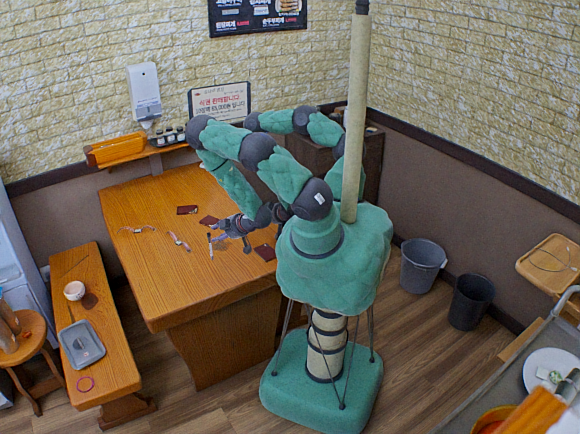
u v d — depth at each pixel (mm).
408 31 2062
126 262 1495
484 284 2067
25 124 1656
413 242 2399
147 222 1736
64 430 1534
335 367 1591
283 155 980
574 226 1543
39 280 1945
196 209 1804
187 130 1034
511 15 1484
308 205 983
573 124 1412
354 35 914
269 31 2121
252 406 1725
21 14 1400
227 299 1388
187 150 2240
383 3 2144
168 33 1849
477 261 2154
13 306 1645
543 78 1472
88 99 1788
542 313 1814
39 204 1882
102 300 1733
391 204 2690
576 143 1426
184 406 1713
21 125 1646
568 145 1467
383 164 2637
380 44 2296
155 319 1251
